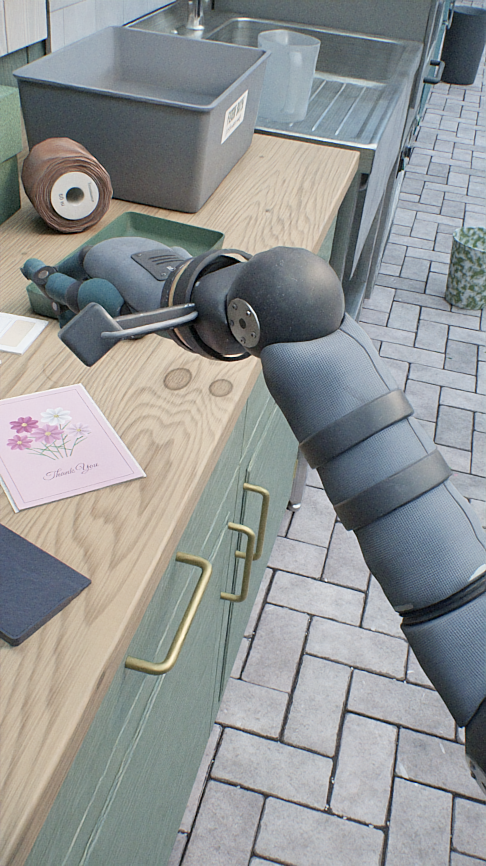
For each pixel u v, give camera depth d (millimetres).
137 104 1098
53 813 587
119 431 753
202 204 1194
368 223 1861
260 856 1371
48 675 538
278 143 1477
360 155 1522
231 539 1151
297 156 1430
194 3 2122
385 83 1900
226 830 1394
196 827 1393
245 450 1095
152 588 634
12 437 728
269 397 1204
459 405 2516
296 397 424
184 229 1078
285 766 1499
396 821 1437
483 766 389
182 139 1112
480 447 2349
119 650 577
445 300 3086
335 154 1458
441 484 417
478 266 2923
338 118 1663
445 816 1454
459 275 2979
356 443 411
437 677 407
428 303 3053
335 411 413
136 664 693
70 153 1032
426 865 1382
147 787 911
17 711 515
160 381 827
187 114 1090
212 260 490
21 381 803
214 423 778
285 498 1787
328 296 425
